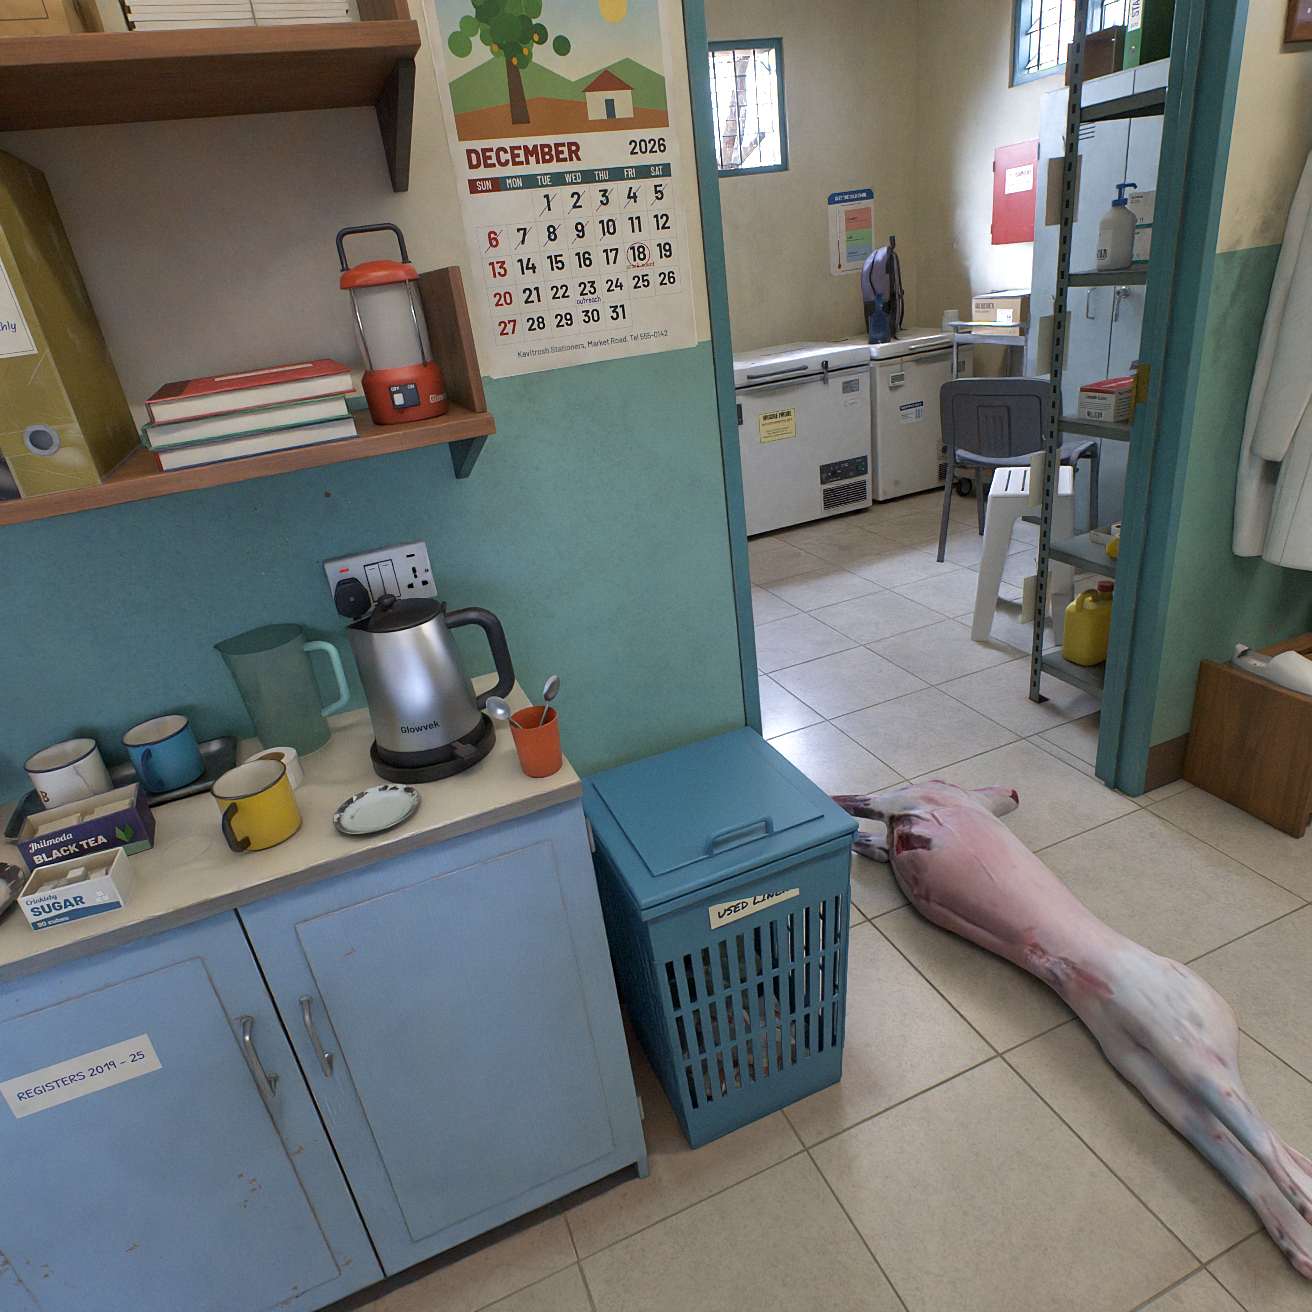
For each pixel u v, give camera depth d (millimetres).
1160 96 1850
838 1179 1405
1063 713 2607
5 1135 979
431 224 1171
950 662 2996
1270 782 2017
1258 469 1882
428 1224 1268
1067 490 2860
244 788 1075
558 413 1323
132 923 942
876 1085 1550
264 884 982
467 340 995
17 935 944
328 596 1290
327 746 1257
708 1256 1321
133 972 972
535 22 1134
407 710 1103
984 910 1712
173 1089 1037
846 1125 1488
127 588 1186
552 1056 1245
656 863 1269
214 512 1194
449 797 1092
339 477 1238
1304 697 1903
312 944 1040
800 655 3191
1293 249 1704
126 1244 1088
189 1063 1033
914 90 4762
